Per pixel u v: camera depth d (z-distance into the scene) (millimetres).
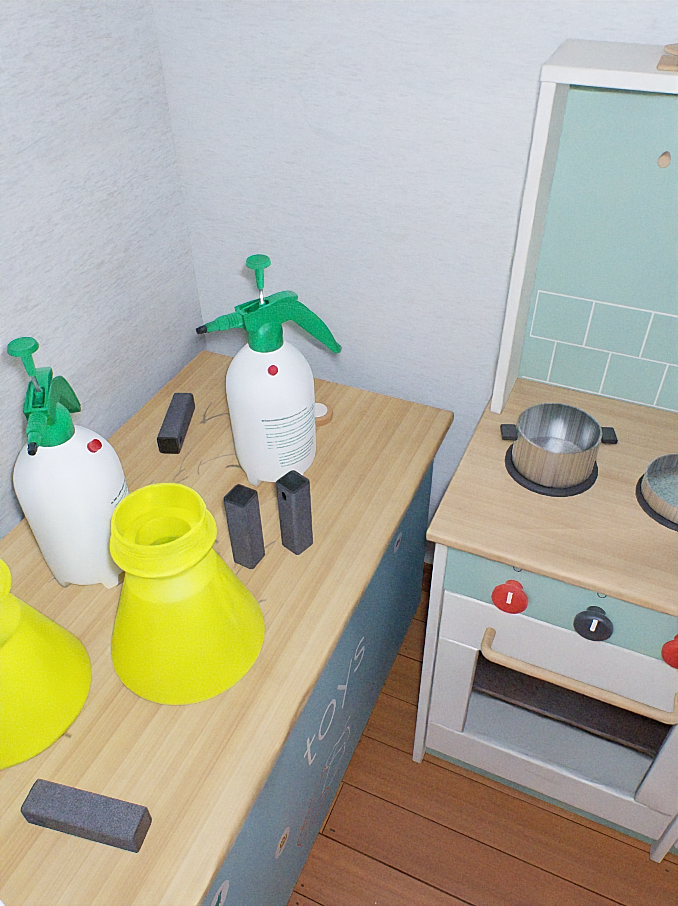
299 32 833
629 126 728
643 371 882
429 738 1041
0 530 877
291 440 843
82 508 695
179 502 645
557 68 638
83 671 674
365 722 1106
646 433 871
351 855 1004
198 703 676
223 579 658
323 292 1040
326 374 1134
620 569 714
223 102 924
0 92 722
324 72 849
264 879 799
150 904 552
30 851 581
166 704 665
